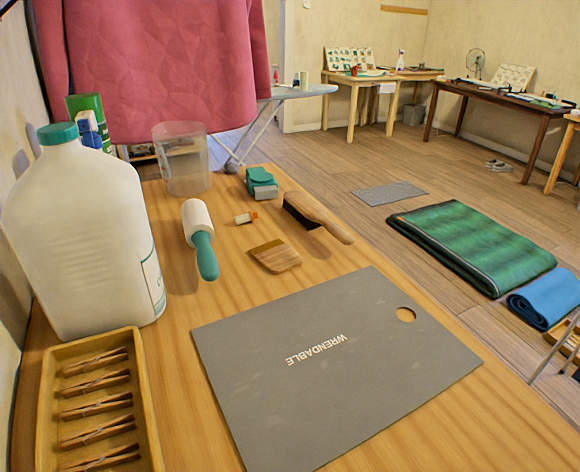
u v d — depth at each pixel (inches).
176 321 17.41
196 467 11.41
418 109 181.44
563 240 88.69
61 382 13.76
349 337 16.54
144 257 15.33
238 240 23.90
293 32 146.19
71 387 13.22
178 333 16.74
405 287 19.88
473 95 132.43
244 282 20.09
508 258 78.39
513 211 102.78
